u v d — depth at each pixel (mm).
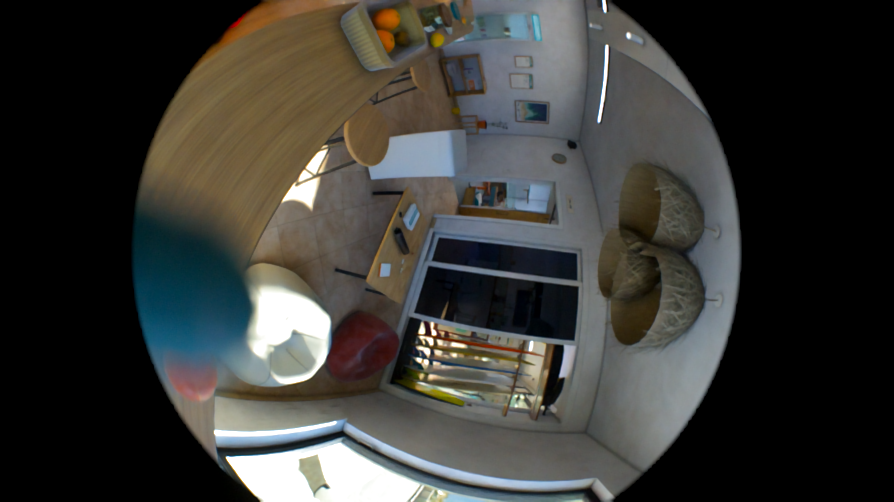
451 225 3437
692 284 371
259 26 138
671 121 694
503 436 1571
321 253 1537
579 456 910
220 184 169
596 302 2235
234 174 186
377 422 1410
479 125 3982
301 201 1288
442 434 1485
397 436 1249
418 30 407
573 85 2604
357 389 2041
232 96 135
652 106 892
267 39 128
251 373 762
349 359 1612
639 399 871
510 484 718
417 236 2200
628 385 1134
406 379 2953
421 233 2282
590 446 1052
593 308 2215
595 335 2047
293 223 1253
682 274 411
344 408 1453
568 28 1582
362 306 2103
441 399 2347
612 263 1069
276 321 991
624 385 1200
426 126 2915
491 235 3158
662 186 483
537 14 1386
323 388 1545
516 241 3050
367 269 2134
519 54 2486
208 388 102
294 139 269
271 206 259
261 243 1028
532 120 3716
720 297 335
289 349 1063
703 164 459
